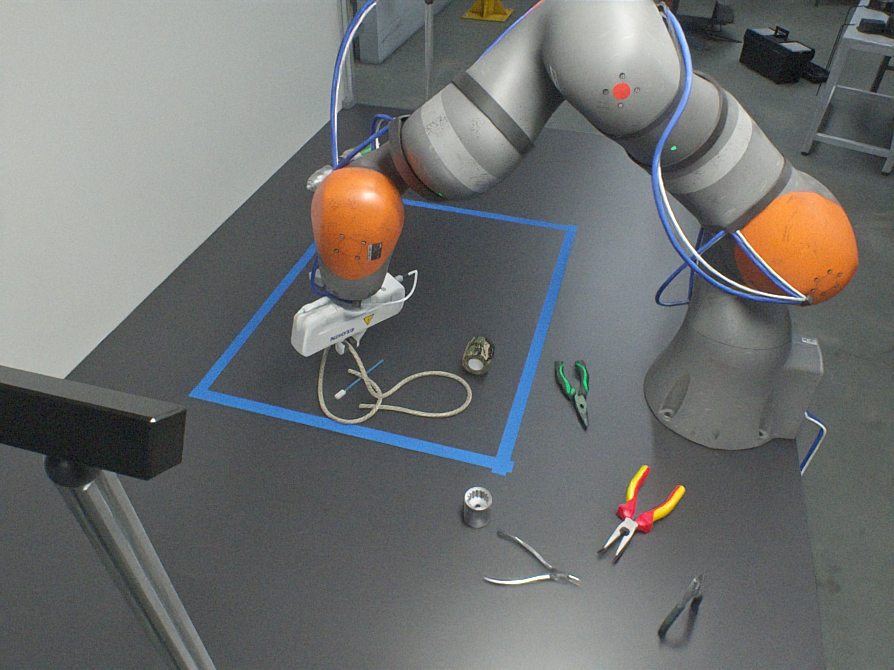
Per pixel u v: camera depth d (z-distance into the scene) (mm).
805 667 834
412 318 1366
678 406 1142
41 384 297
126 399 294
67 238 1170
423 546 968
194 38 1399
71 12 1080
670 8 5049
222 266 1503
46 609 886
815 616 886
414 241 1586
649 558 954
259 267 1501
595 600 906
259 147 1742
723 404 1074
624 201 1739
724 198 837
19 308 1097
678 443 1118
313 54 1929
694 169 808
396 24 5148
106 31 1161
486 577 924
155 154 1354
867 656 1666
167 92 1351
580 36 681
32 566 935
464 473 1069
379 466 1079
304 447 1107
